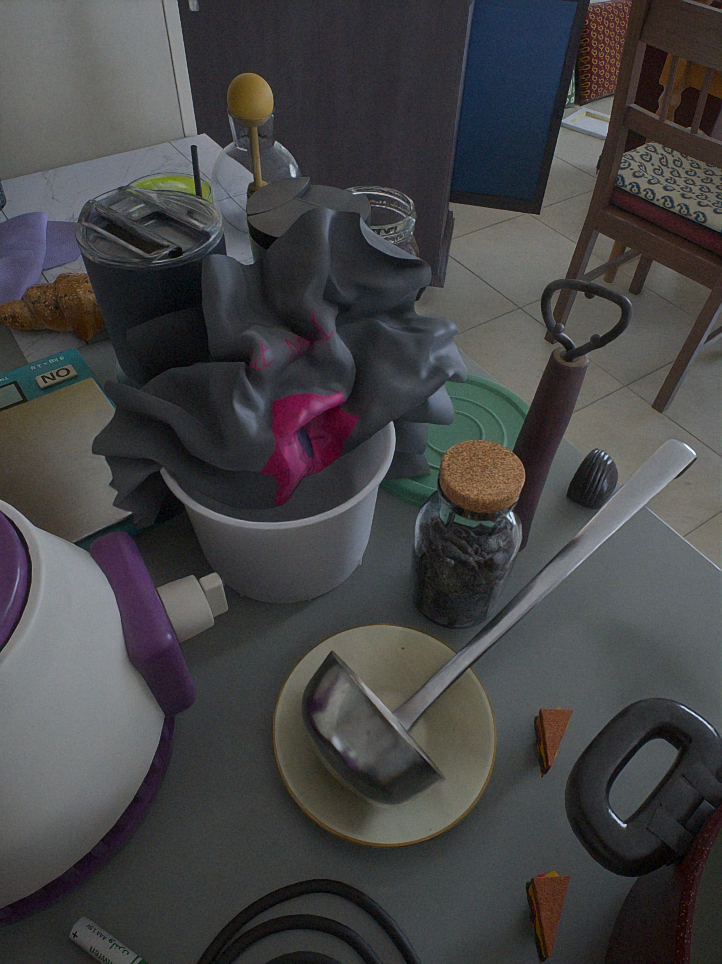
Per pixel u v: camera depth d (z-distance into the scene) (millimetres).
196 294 415
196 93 1794
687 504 1686
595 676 419
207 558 444
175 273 397
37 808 271
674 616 448
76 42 768
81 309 591
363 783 311
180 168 844
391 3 1569
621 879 347
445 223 2230
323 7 1598
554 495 513
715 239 1632
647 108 2481
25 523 290
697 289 2308
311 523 364
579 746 390
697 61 1374
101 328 613
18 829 268
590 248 1875
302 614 442
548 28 1882
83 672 285
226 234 745
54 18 743
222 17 1650
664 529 495
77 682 282
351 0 1578
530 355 2053
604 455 488
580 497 498
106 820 313
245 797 368
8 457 488
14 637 255
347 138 1813
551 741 369
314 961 316
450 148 1787
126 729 306
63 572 296
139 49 808
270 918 332
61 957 320
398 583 459
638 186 1726
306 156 1868
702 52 1359
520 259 2403
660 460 438
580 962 324
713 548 1600
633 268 2384
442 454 525
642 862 266
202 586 360
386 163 1845
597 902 340
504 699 408
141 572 338
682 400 1938
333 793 357
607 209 1782
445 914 335
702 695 412
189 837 354
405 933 329
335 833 339
